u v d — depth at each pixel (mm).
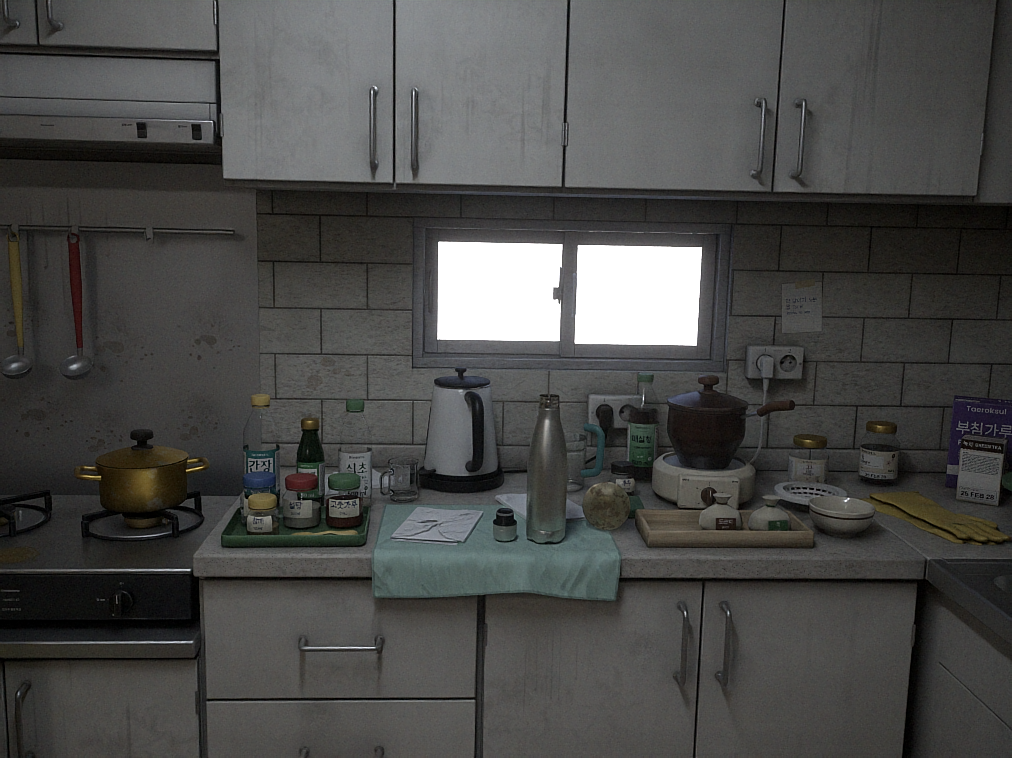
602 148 1837
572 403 2237
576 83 1816
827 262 2213
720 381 2245
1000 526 1895
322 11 1774
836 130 1852
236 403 2199
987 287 2240
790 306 2224
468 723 1736
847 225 2201
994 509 2007
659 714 1751
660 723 1754
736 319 2224
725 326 2254
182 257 2142
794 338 2237
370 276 2169
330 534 1752
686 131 1839
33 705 1692
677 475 1954
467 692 1727
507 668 1723
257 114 1798
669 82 1823
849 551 1731
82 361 2115
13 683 1684
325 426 2218
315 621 1692
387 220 2151
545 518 1712
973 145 1869
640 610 1718
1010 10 1852
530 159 1834
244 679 1703
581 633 1719
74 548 1774
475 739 1763
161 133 1798
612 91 1821
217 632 1687
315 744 1729
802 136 1813
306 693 1713
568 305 2258
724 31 1814
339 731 1727
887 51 1834
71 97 1801
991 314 2250
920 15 1826
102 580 1683
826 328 2237
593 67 1813
